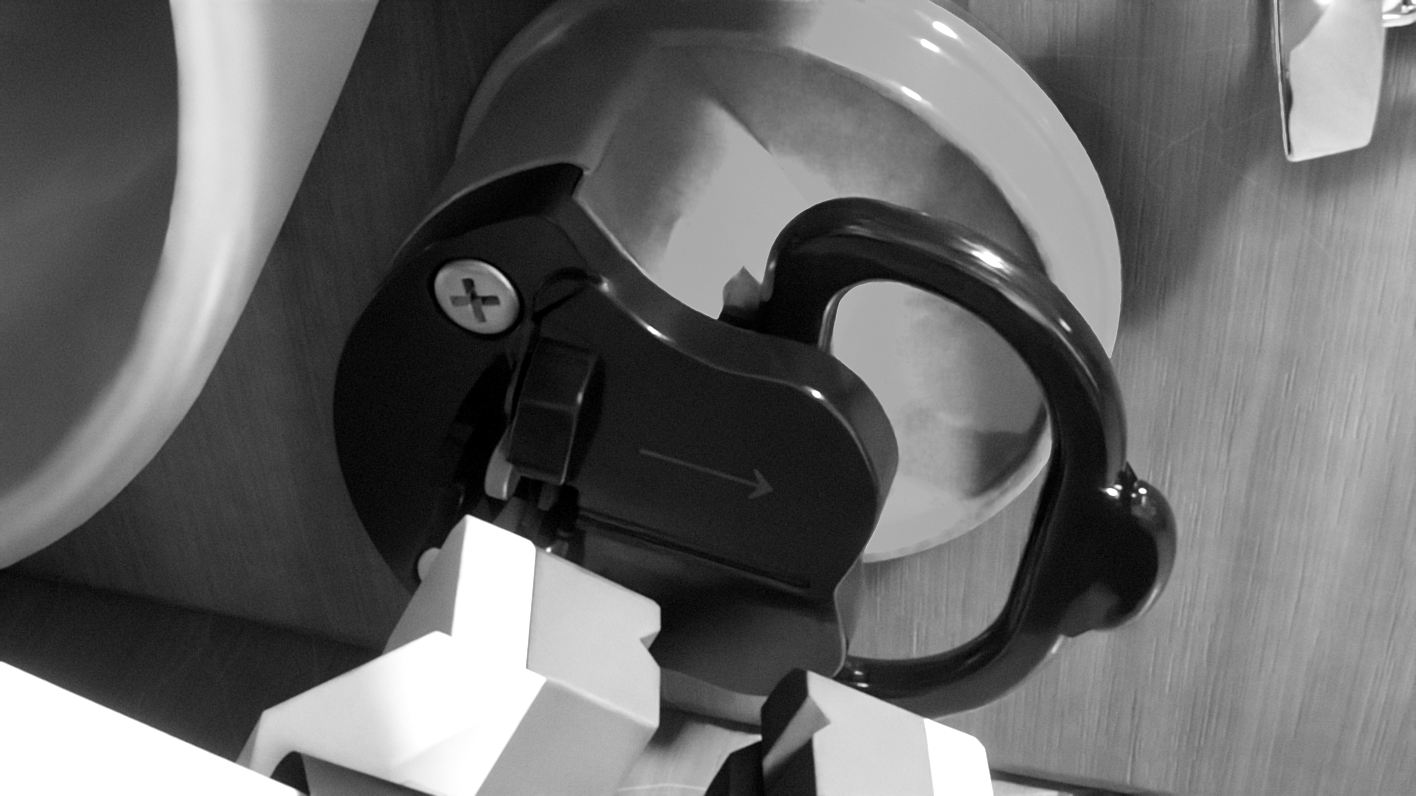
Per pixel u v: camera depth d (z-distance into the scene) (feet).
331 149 0.818
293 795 0.388
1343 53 0.653
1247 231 0.730
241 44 0.394
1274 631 0.825
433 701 0.472
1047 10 0.704
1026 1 0.704
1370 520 0.783
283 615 0.978
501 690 0.489
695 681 0.928
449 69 0.783
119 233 0.538
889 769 0.540
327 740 0.442
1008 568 0.844
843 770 0.531
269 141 0.413
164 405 0.450
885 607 0.874
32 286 0.551
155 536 0.972
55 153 0.598
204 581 0.980
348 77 0.797
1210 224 0.732
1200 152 0.718
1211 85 0.703
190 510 0.955
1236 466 0.787
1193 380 0.770
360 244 0.841
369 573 0.946
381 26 0.780
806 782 0.528
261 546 0.956
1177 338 0.762
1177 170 0.724
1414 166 0.698
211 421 0.920
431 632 0.522
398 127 0.804
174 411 0.452
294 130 0.429
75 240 0.555
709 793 0.585
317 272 0.855
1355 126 0.669
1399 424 0.756
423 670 0.480
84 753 0.367
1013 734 0.895
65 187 0.581
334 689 0.458
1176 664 0.849
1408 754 0.842
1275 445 0.776
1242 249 0.734
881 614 0.876
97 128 0.597
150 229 0.516
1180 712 0.862
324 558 0.949
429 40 0.778
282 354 0.886
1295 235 0.725
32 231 0.572
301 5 0.414
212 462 0.934
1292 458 0.778
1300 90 0.660
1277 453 0.778
